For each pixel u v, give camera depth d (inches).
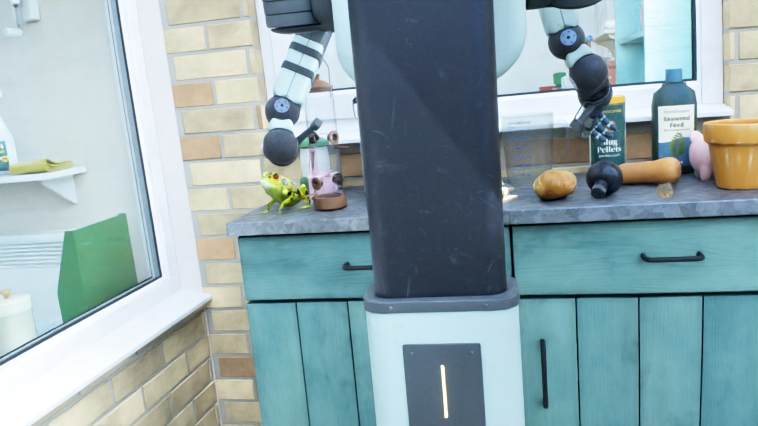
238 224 55.13
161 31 72.26
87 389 57.87
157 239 75.39
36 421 51.56
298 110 50.86
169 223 76.73
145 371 66.56
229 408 81.15
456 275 34.20
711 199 47.47
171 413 71.20
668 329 50.49
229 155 73.84
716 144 49.77
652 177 54.56
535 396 53.91
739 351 49.73
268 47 72.19
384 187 33.78
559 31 47.72
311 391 58.12
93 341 62.82
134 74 71.73
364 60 32.59
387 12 31.88
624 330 51.21
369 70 32.62
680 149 59.17
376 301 34.76
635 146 64.77
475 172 32.88
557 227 50.52
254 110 72.21
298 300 57.37
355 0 32.11
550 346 52.72
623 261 50.07
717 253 48.53
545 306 52.08
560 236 50.63
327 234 54.57
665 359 51.04
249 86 71.62
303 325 56.88
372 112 33.05
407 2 31.64
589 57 47.61
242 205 74.86
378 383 35.91
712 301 49.35
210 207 75.76
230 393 80.65
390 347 35.04
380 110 32.95
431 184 33.36
